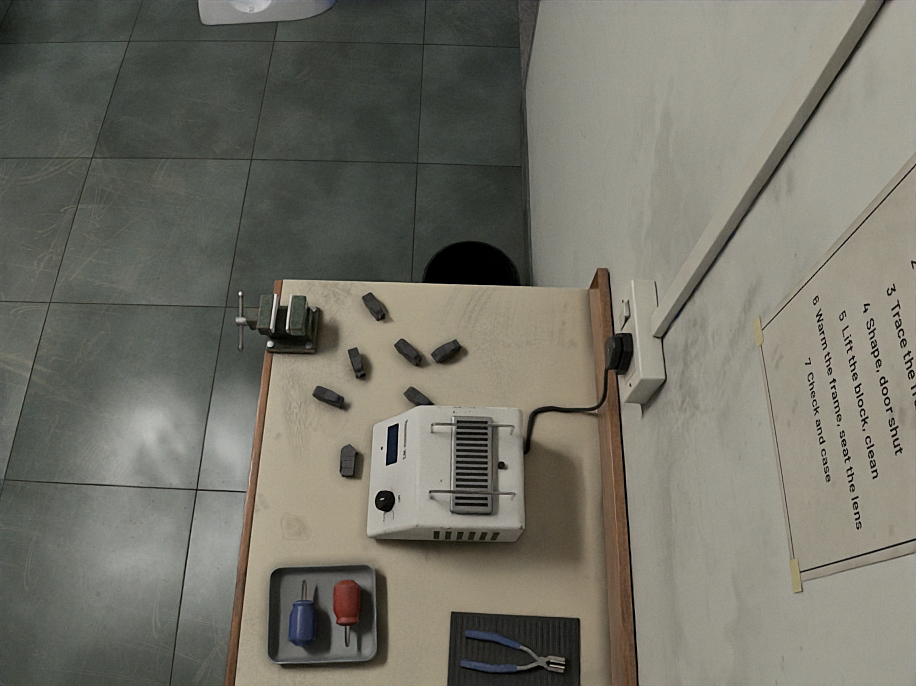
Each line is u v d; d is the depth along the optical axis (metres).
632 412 0.989
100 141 2.416
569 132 1.548
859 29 0.435
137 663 1.741
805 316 0.516
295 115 2.477
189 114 2.471
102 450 1.967
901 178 0.402
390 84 2.546
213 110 2.480
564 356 1.159
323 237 2.272
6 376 2.050
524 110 2.381
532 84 2.233
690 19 0.777
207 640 1.771
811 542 0.494
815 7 0.502
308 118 2.472
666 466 0.832
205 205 2.313
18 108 2.475
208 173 2.366
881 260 0.422
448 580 1.011
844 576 0.451
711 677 0.663
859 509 0.437
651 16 0.930
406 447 0.994
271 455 1.080
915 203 0.389
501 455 0.971
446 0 2.736
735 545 0.627
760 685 0.560
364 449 1.087
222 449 1.980
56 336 2.107
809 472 0.502
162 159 2.388
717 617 0.659
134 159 2.386
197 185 2.345
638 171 0.988
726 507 0.652
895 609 0.394
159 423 2.005
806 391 0.512
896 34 0.406
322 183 2.359
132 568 1.838
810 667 0.485
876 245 0.428
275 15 2.647
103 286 2.182
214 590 1.823
